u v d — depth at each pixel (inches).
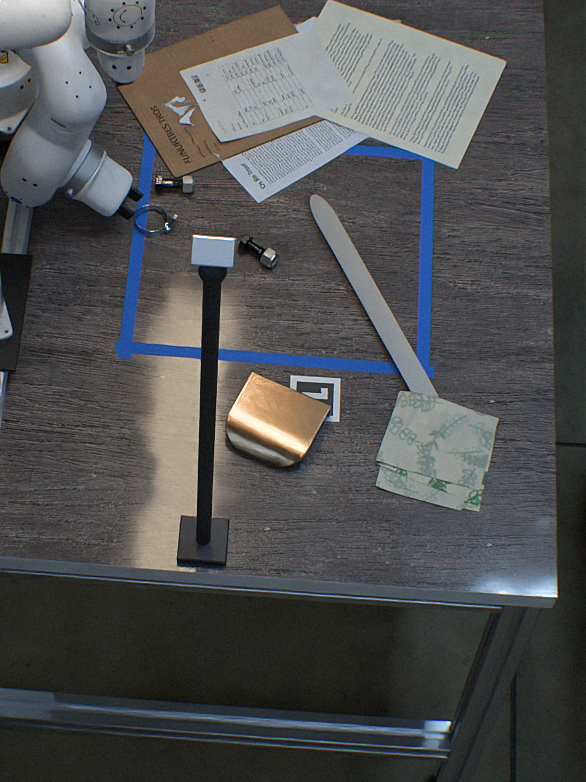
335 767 120.30
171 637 124.65
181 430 96.53
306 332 99.64
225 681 123.16
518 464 95.91
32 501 94.32
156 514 94.10
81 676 123.13
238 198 103.92
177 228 102.83
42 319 99.73
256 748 120.86
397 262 102.00
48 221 102.91
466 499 94.80
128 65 83.93
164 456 95.76
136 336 99.31
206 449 84.75
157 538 93.44
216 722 112.85
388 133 106.36
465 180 104.88
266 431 95.42
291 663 123.88
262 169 104.93
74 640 124.40
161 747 120.77
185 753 120.60
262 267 101.65
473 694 104.20
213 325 76.24
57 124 91.94
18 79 102.26
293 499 94.67
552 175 144.45
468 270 101.83
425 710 122.37
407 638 124.92
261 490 94.89
